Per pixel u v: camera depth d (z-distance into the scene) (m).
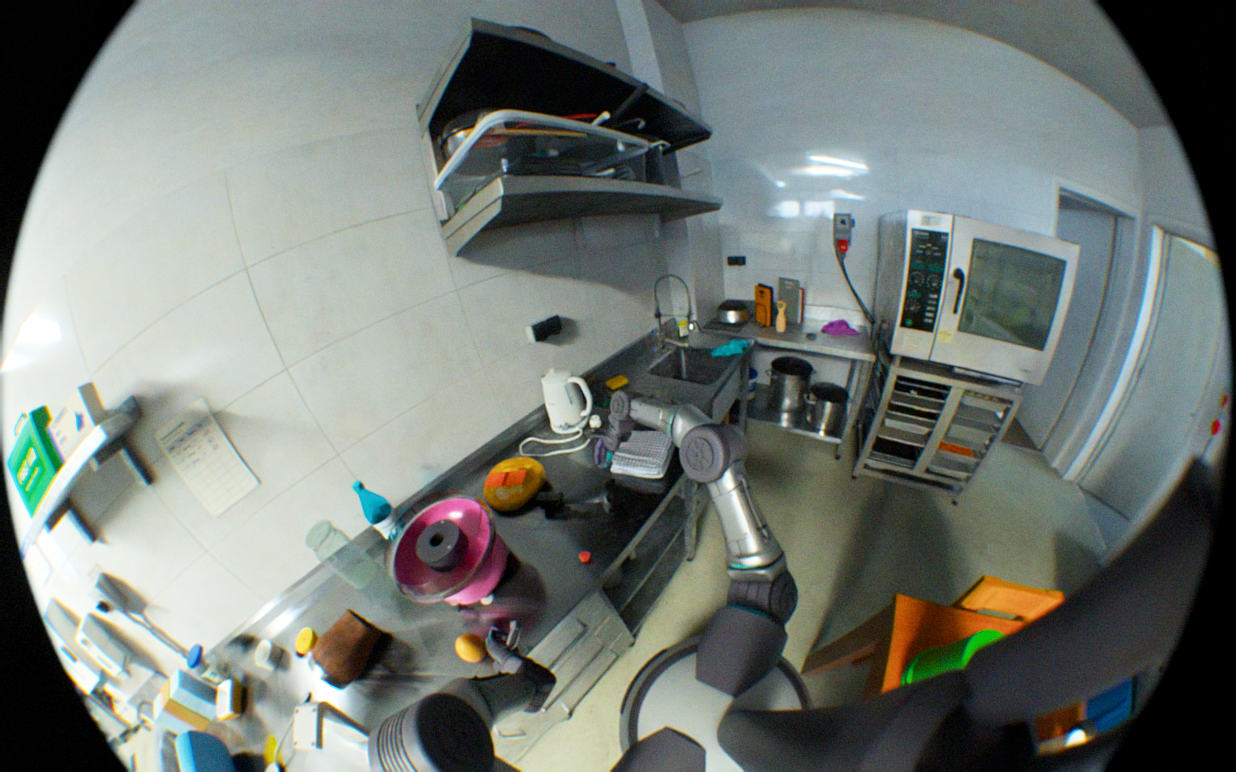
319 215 0.441
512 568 0.607
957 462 1.013
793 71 0.977
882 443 1.359
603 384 1.472
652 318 1.787
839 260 1.504
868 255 1.360
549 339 1.201
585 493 0.808
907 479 1.208
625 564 0.927
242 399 0.365
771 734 0.063
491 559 0.550
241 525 0.342
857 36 0.573
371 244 0.585
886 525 1.110
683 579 1.254
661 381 1.389
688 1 0.832
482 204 0.526
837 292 1.633
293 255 0.417
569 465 0.930
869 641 0.396
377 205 0.561
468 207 0.566
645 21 0.880
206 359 0.268
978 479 0.993
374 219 0.569
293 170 0.335
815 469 1.642
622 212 1.240
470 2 0.419
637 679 0.256
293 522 0.483
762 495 1.597
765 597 0.279
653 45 0.976
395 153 0.540
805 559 1.150
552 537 0.683
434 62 0.481
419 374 0.798
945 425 0.930
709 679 0.209
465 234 0.637
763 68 1.070
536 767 0.517
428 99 0.449
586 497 0.727
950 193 0.779
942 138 0.638
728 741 0.109
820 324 1.703
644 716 0.195
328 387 0.570
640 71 1.123
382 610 0.477
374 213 0.563
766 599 0.276
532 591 0.548
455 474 0.920
